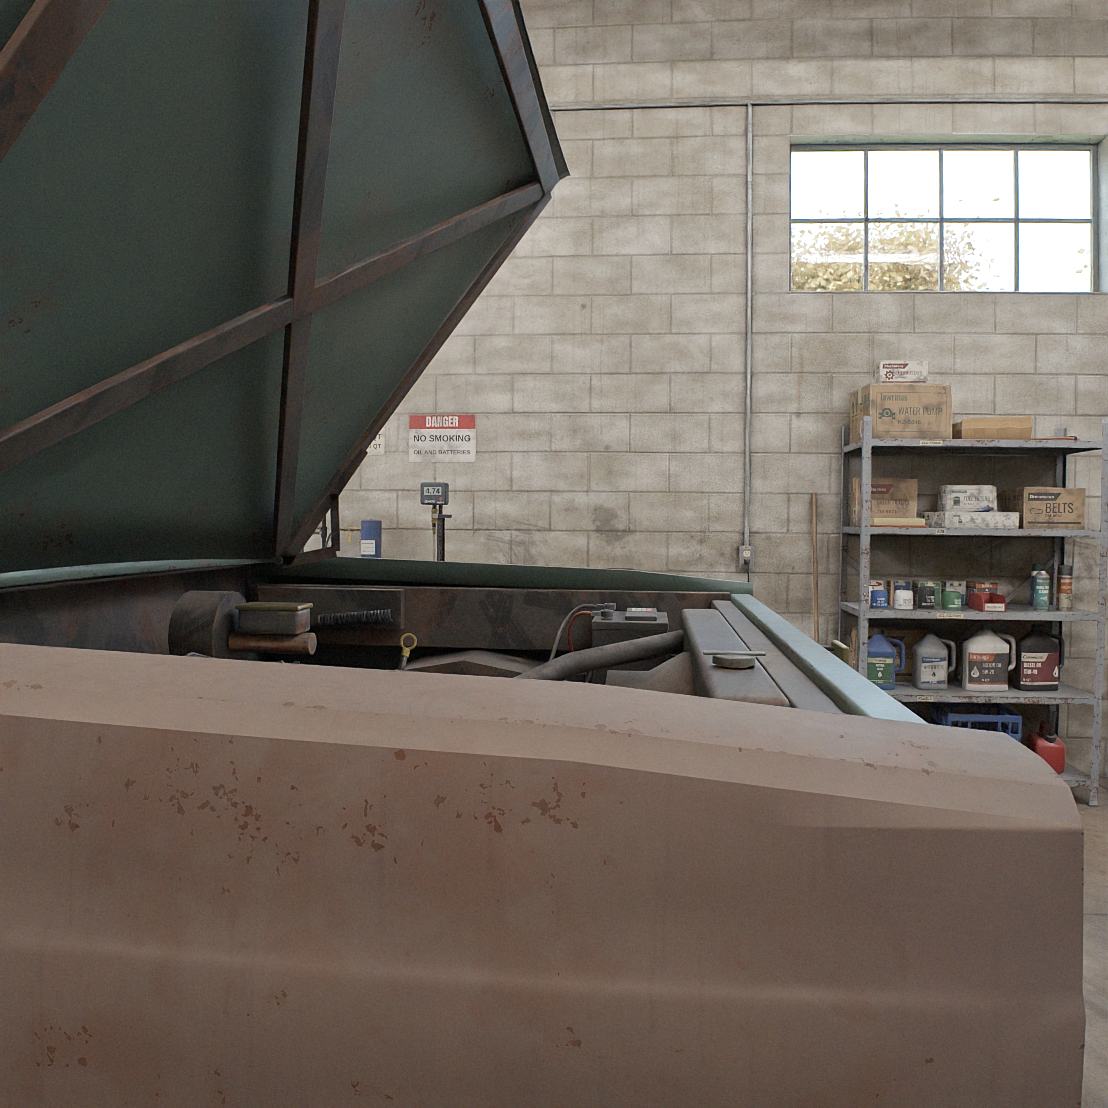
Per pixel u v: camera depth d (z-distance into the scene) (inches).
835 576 176.09
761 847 21.69
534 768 22.57
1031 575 166.44
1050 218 174.13
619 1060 21.46
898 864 21.32
